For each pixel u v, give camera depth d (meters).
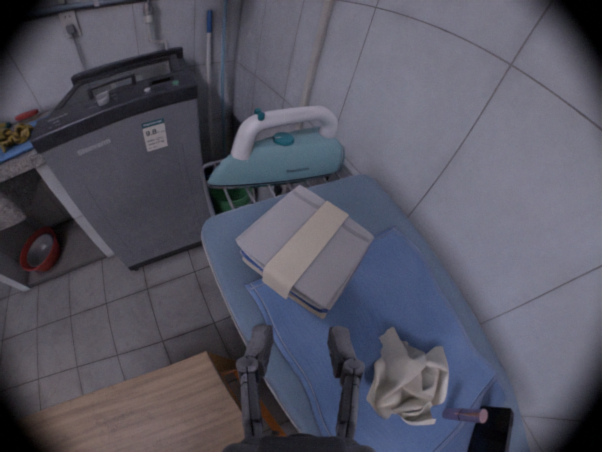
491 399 0.224
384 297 0.326
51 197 0.860
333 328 0.137
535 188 0.201
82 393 0.557
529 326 0.232
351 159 0.567
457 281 0.382
